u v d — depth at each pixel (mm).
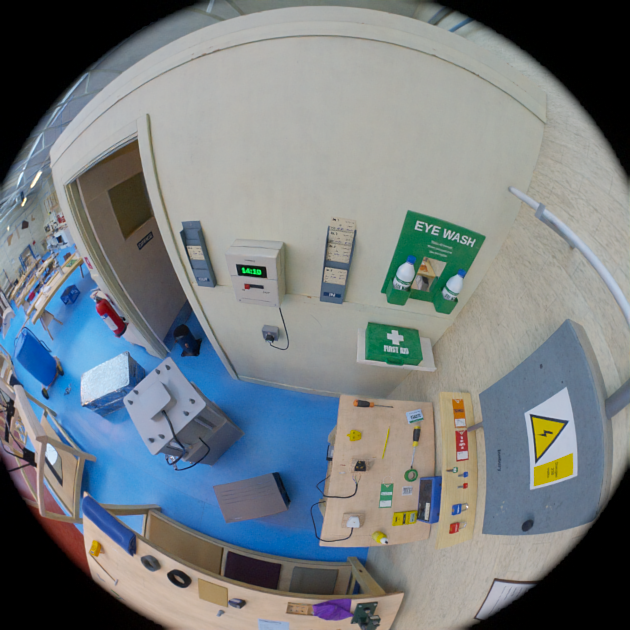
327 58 244
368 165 510
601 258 141
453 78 203
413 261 676
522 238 465
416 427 869
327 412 1796
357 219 660
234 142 477
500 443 359
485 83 162
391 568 595
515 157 320
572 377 193
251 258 711
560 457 151
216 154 507
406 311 948
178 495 1138
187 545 736
